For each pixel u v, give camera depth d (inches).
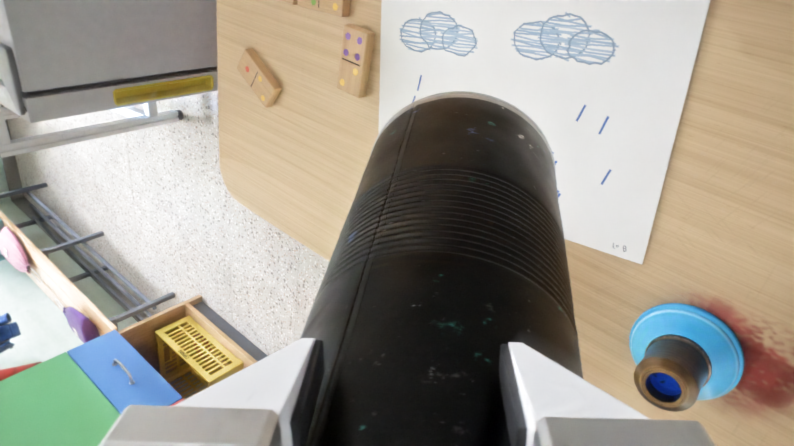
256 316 92.67
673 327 17.91
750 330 17.11
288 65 26.70
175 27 40.41
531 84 19.11
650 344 18.30
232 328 98.78
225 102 30.96
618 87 17.30
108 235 123.42
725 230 16.68
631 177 17.94
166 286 112.10
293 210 30.11
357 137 25.29
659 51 16.24
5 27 32.96
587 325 20.76
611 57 17.15
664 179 17.34
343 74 23.91
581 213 19.45
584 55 17.66
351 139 25.58
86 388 81.19
